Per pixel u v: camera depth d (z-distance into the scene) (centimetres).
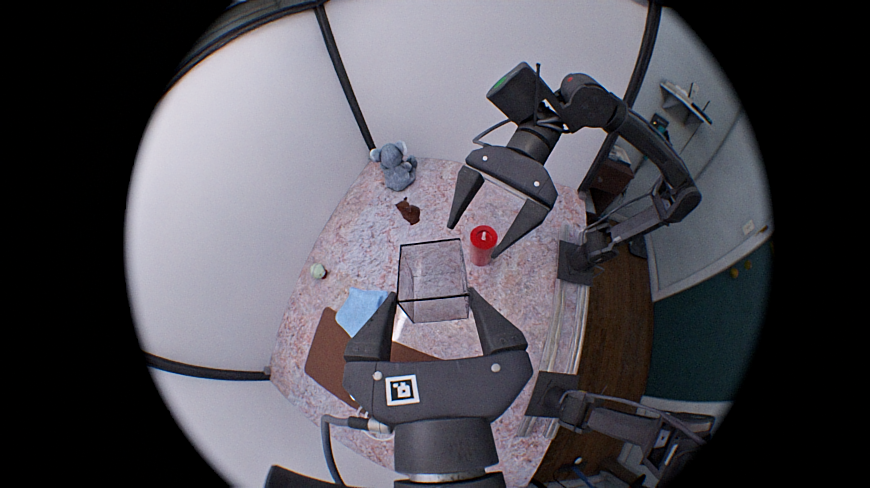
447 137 72.1
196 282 19.8
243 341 35.5
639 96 54.0
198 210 19.3
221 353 24.9
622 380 86.9
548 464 65.3
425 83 51.7
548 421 34.8
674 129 51.8
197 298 19.7
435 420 6.7
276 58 22.3
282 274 54.7
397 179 72.4
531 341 47.7
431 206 72.0
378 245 66.2
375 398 8.0
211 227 24.6
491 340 12.8
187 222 16.1
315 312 56.0
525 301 53.3
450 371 9.9
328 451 5.7
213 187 22.8
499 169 21.7
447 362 10.5
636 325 105.1
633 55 16.8
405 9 26.1
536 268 57.5
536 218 20.3
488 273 58.4
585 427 19.3
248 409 20.5
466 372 9.9
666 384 54.3
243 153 29.3
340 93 54.7
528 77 14.9
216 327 25.3
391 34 34.8
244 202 34.7
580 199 68.4
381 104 63.1
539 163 20.1
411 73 48.7
